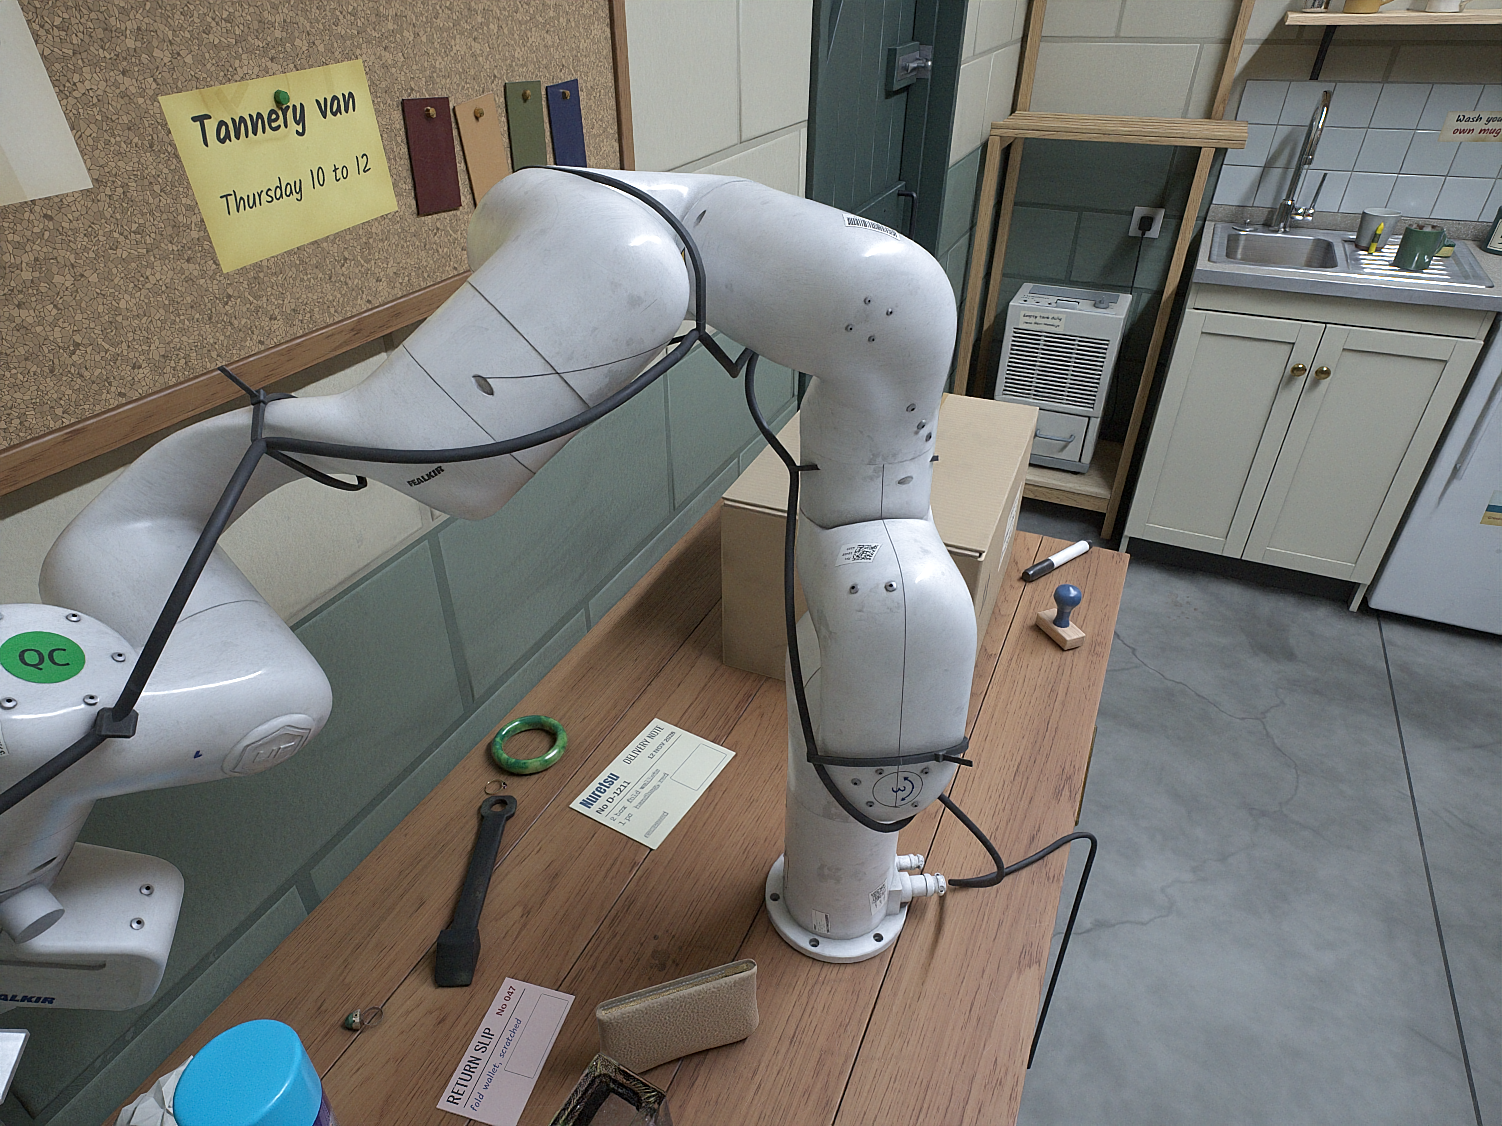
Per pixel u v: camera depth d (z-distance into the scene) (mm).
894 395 503
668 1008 661
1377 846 1955
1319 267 2567
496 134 787
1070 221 2924
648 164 1044
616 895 833
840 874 738
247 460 384
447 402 401
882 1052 715
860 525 556
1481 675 2415
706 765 964
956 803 923
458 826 900
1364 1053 1594
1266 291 2338
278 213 620
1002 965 776
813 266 439
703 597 1220
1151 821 2005
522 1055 713
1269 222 2693
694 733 1006
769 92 1284
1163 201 2793
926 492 575
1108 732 2233
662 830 893
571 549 1086
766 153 1322
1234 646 2511
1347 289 2240
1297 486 2528
